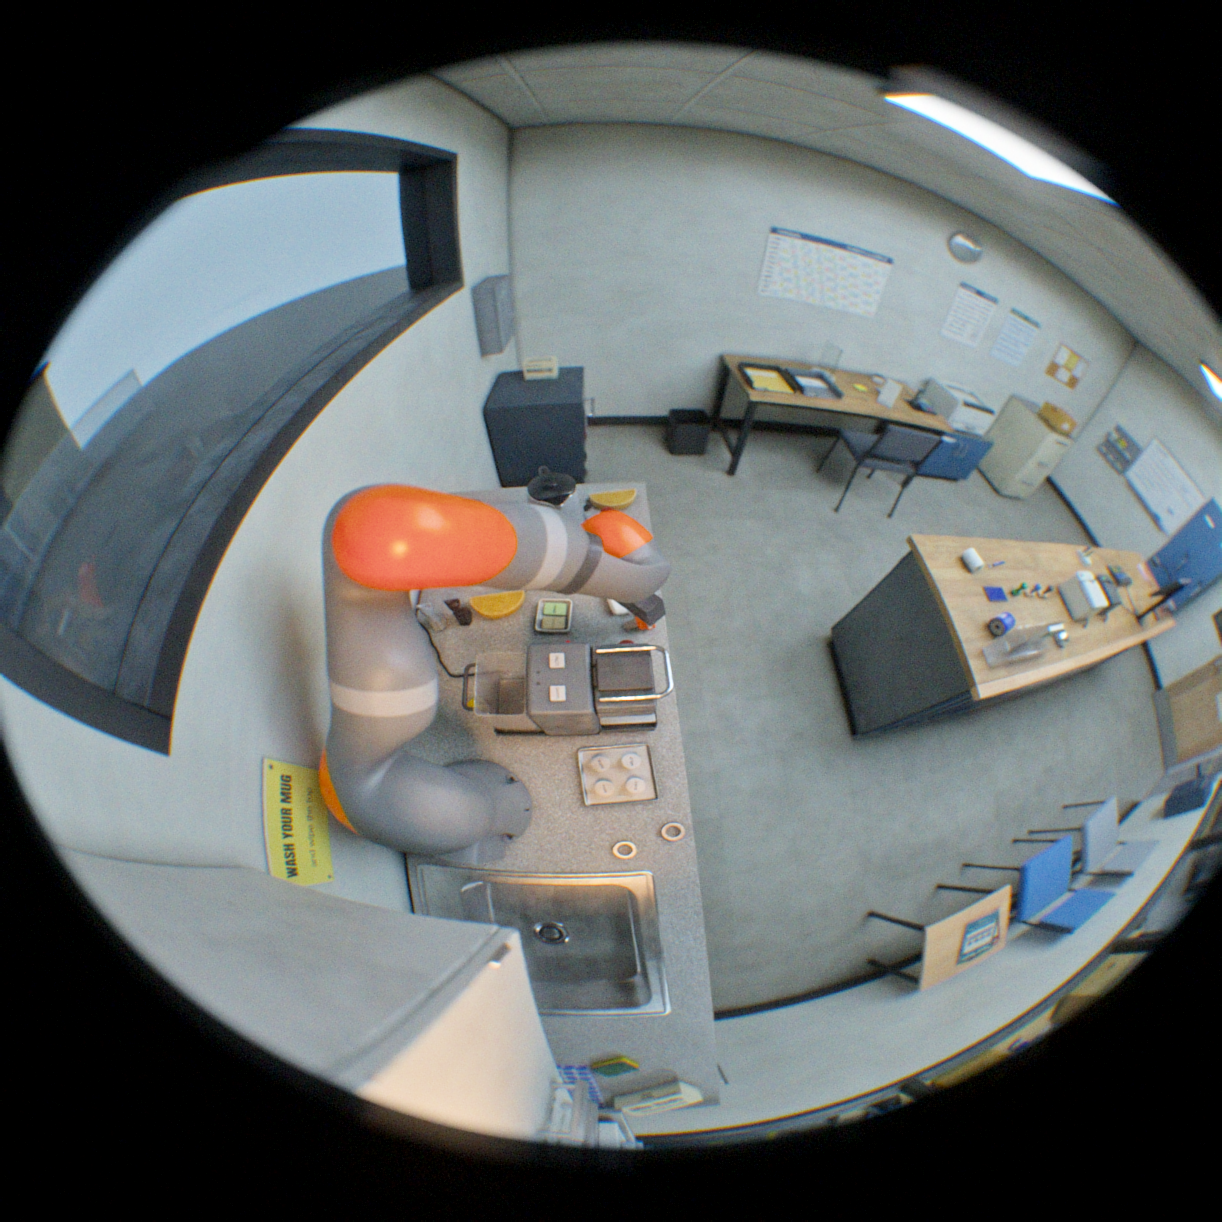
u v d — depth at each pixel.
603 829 0.781
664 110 0.495
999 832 1.420
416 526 0.346
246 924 0.110
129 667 0.219
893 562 2.419
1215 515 0.930
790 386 2.164
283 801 0.397
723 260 1.733
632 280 1.873
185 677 0.282
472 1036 0.093
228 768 0.315
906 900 1.262
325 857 0.432
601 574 0.609
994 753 1.707
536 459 1.996
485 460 1.821
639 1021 0.458
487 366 1.671
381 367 0.738
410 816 0.407
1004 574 1.280
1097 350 1.598
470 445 1.565
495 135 0.575
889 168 0.727
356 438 0.707
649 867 0.734
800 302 2.005
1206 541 1.100
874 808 1.579
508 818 0.699
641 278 1.862
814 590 2.255
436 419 1.158
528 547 0.499
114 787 0.112
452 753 0.849
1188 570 1.370
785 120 0.441
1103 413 2.217
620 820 0.795
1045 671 1.044
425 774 0.465
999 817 1.476
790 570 2.322
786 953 1.146
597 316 2.114
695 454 2.839
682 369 2.565
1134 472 2.053
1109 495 2.511
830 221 1.348
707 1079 0.278
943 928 0.812
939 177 0.560
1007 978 0.412
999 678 1.028
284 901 0.196
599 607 1.089
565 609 1.067
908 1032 0.359
